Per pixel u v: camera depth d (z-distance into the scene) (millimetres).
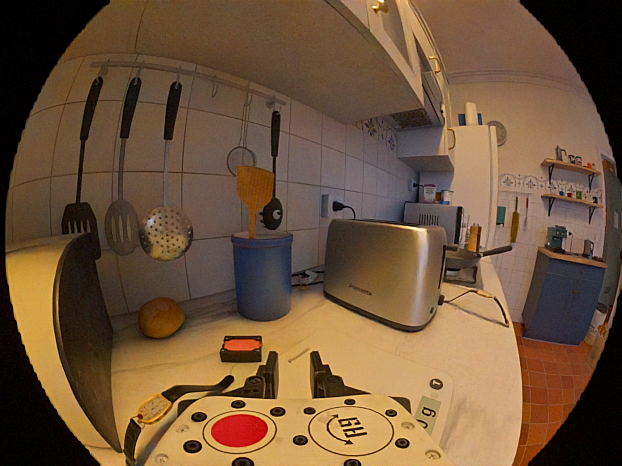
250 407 64
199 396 171
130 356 195
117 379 145
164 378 181
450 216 987
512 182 1482
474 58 1219
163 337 261
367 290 372
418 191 1629
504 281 1619
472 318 338
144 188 312
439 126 946
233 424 50
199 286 424
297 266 656
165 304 277
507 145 1452
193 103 347
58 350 55
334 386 96
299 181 614
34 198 120
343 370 220
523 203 1420
